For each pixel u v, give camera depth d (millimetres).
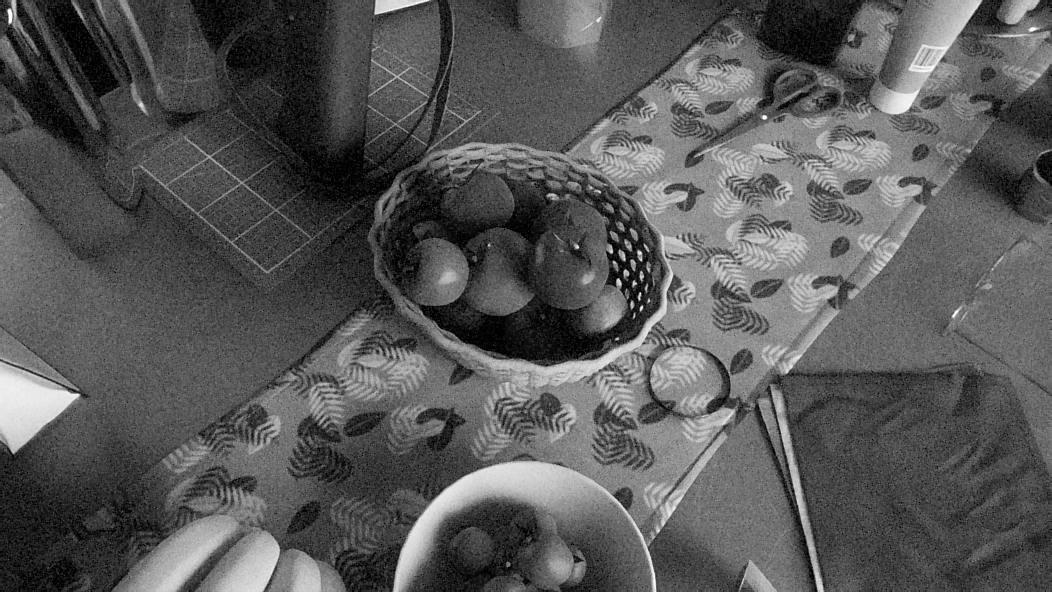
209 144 736
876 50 835
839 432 581
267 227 682
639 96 788
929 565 527
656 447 575
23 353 571
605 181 616
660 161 738
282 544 531
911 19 707
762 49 833
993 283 666
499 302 551
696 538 539
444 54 660
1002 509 550
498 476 520
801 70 806
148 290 646
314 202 699
